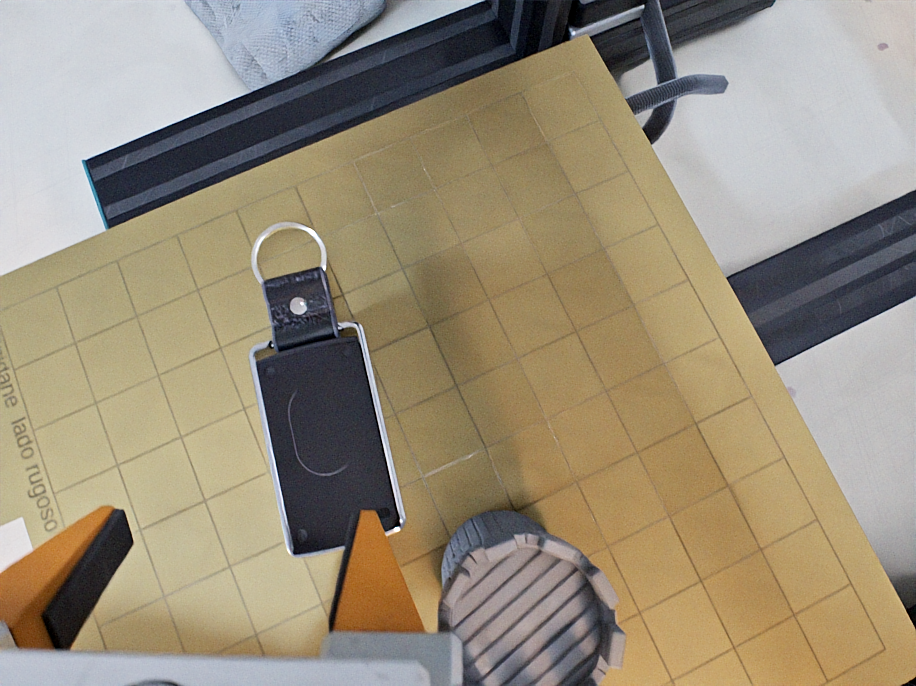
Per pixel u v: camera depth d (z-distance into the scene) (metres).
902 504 0.301
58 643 0.104
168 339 0.200
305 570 0.187
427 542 0.189
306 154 0.214
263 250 0.207
